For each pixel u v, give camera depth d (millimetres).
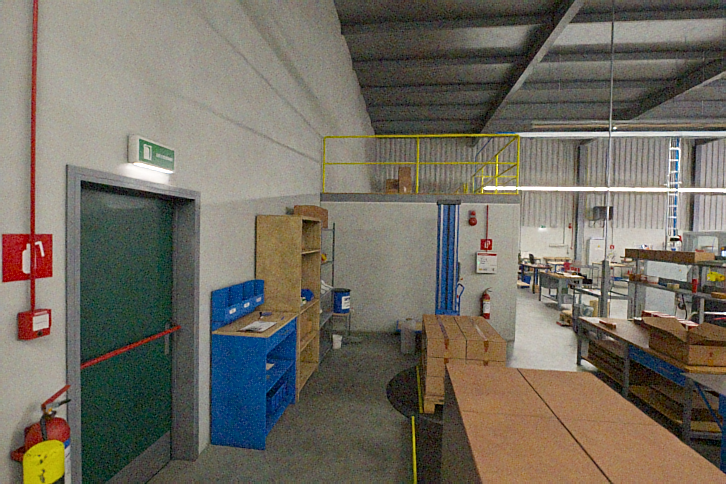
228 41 3028
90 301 1939
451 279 5037
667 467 1047
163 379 2555
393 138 17022
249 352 2818
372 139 15340
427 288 6180
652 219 15586
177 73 2373
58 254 1585
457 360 3370
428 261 6168
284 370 3310
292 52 4683
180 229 2626
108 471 2077
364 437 3040
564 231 16083
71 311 1642
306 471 2583
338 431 3124
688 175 15367
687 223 15401
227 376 2847
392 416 3406
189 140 2529
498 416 1341
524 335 6336
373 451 2845
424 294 6189
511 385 1627
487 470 1027
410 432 3134
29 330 1409
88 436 1939
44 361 1530
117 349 2133
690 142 15318
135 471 2292
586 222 15952
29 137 1445
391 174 17055
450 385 1678
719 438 2932
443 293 5056
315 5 5731
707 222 15327
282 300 3644
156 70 2174
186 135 2493
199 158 2658
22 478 1441
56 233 1573
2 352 1363
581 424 1291
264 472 2560
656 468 1042
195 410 2663
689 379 2955
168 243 2578
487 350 3331
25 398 1452
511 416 1343
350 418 3352
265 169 3904
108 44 1816
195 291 2632
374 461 2718
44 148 1508
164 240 2534
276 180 4241
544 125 6532
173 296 2631
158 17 2173
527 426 1273
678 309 8997
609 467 1046
